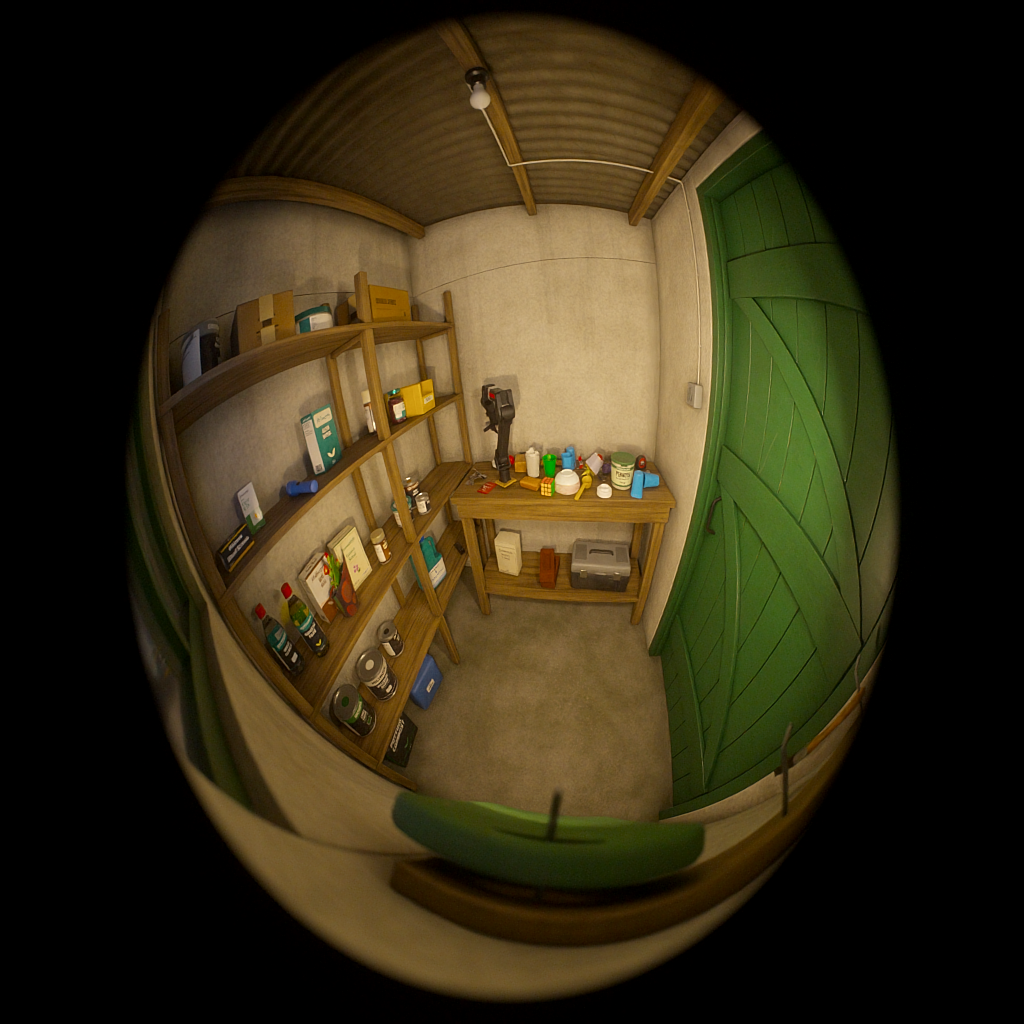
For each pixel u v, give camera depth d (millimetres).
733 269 359
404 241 1063
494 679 1351
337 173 313
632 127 233
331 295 682
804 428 240
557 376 1342
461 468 1611
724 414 634
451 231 1046
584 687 1228
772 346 299
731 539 612
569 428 1459
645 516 1109
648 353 1137
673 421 1039
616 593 1448
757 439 461
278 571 573
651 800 632
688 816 356
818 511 205
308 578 612
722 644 603
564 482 1196
